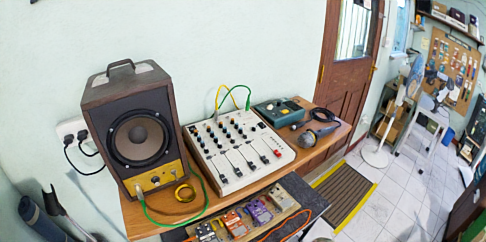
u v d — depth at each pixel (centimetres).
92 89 27.5
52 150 36.8
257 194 90.0
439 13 136.1
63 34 28.9
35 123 31.0
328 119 65.6
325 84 95.9
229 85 63.0
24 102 26.9
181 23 45.4
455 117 165.4
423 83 219.7
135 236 29.3
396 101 141.1
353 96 128.6
